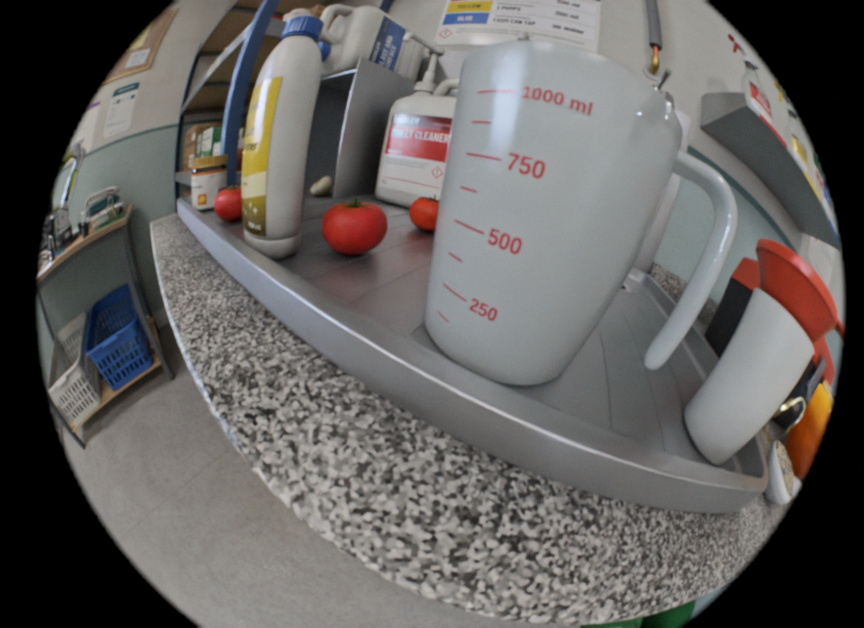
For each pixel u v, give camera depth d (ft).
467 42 1.274
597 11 0.646
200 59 1.265
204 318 0.355
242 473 1.938
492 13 1.035
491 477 0.263
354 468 0.240
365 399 0.332
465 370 0.284
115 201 1.062
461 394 0.256
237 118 0.999
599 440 0.218
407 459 0.268
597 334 0.611
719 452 0.215
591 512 0.215
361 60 0.950
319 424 0.277
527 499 0.238
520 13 0.952
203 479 1.563
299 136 0.437
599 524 0.197
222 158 0.816
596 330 0.630
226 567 0.771
